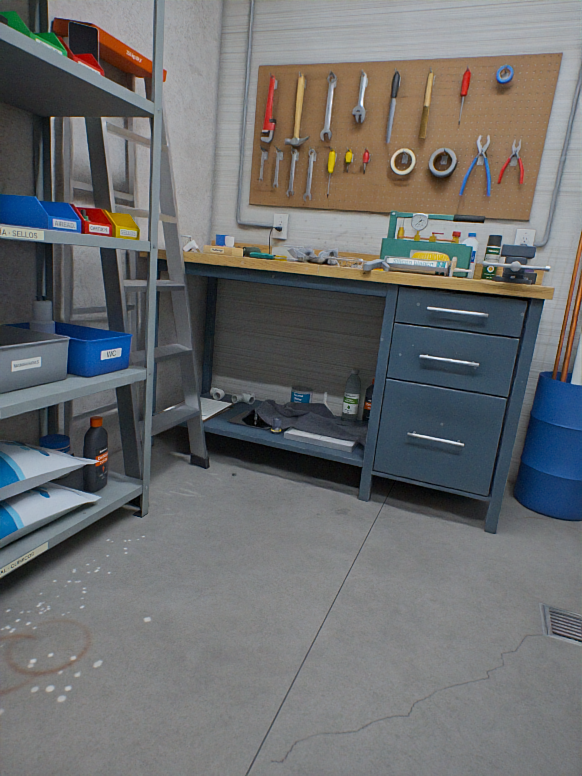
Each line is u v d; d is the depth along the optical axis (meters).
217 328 2.876
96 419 1.670
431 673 1.240
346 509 2.026
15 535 1.363
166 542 1.679
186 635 1.284
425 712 1.130
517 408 1.834
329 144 2.460
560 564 1.783
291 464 2.419
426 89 2.239
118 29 1.945
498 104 2.184
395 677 1.217
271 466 2.373
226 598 1.435
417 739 1.064
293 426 2.338
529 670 1.283
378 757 1.017
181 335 2.180
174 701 1.096
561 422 2.052
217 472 2.251
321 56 2.416
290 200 2.577
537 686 1.235
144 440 1.751
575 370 2.138
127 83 2.007
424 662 1.273
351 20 2.343
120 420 1.855
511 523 2.047
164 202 2.076
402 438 2.004
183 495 2.010
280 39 2.468
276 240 2.659
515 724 1.124
